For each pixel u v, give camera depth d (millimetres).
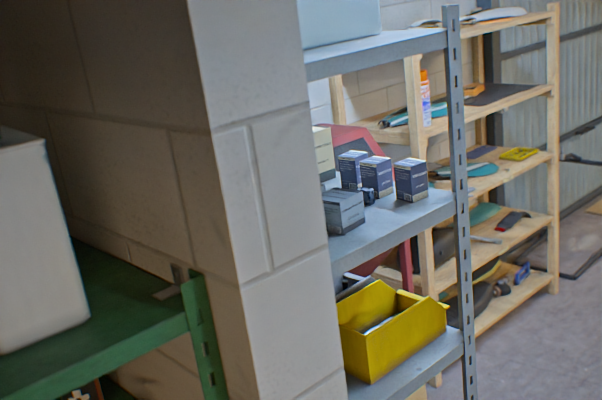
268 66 746
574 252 4252
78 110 967
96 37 844
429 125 2807
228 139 725
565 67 4506
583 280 3878
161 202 857
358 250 1041
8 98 1195
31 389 700
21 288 762
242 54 719
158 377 1078
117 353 764
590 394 2879
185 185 793
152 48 746
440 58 3460
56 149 1092
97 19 825
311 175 821
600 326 3384
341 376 928
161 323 798
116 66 828
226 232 755
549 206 3586
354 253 1036
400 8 3180
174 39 704
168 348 1004
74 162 1049
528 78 4211
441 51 3456
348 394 1187
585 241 4390
